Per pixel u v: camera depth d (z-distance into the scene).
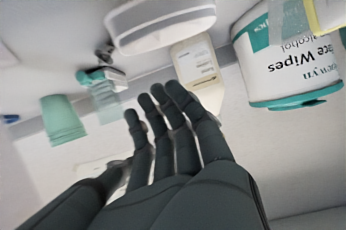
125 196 0.077
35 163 0.427
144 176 0.104
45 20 0.108
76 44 0.148
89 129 0.396
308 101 0.202
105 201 0.081
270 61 0.192
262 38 0.191
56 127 0.261
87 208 0.063
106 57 0.169
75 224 0.053
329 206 0.357
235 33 0.226
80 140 0.403
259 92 0.219
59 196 0.066
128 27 0.121
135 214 0.051
